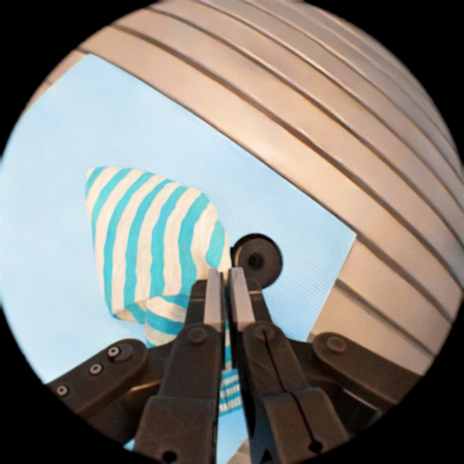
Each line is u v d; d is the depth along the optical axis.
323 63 0.212
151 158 0.150
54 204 0.132
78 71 0.151
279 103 0.187
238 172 0.162
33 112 0.138
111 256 0.112
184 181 0.152
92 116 0.147
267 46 0.199
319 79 0.205
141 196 0.120
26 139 0.134
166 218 0.105
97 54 0.163
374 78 0.227
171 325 0.107
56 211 0.131
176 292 0.106
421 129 0.232
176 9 0.189
